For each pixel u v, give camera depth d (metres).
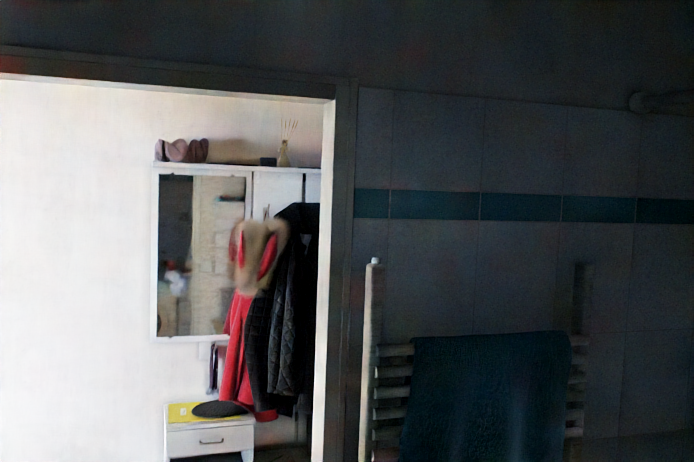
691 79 1.420
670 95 1.277
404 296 1.232
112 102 2.722
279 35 1.115
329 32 1.143
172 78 1.053
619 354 1.416
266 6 1.103
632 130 1.371
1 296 2.654
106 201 2.752
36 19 0.991
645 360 1.442
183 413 2.776
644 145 1.385
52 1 0.996
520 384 1.213
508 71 1.268
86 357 2.785
